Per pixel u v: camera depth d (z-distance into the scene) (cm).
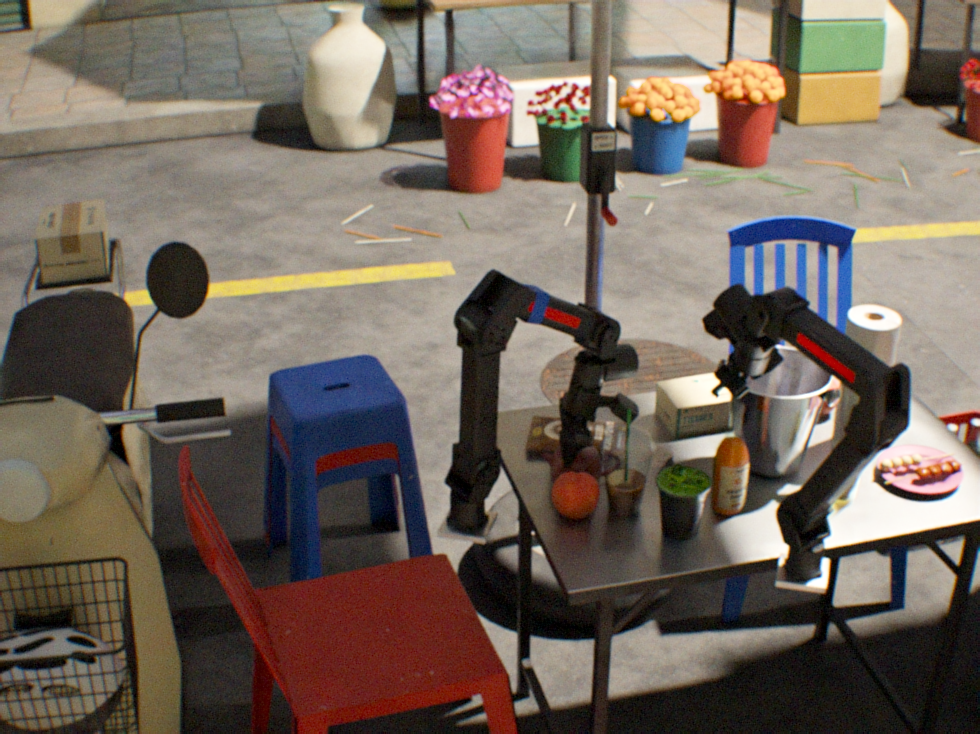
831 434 269.3
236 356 453.0
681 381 274.0
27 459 207.7
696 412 266.6
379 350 456.8
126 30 800.5
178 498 378.5
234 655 319.7
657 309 484.5
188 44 763.8
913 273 514.5
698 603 338.2
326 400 319.4
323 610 268.4
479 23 795.0
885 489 251.6
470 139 568.7
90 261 319.4
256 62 724.6
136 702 207.8
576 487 240.1
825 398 245.9
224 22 808.3
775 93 597.2
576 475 243.3
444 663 253.7
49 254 315.9
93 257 319.2
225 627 329.0
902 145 649.7
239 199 579.0
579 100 601.9
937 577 345.5
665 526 237.9
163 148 640.4
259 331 469.1
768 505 247.4
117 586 217.2
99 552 223.6
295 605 270.0
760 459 251.6
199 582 344.7
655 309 484.5
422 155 626.0
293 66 715.7
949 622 260.3
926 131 671.0
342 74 609.8
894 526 240.9
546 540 238.2
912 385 436.4
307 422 310.9
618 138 648.4
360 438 317.2
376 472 322.9
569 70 644.8
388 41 758.9
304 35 774.3
